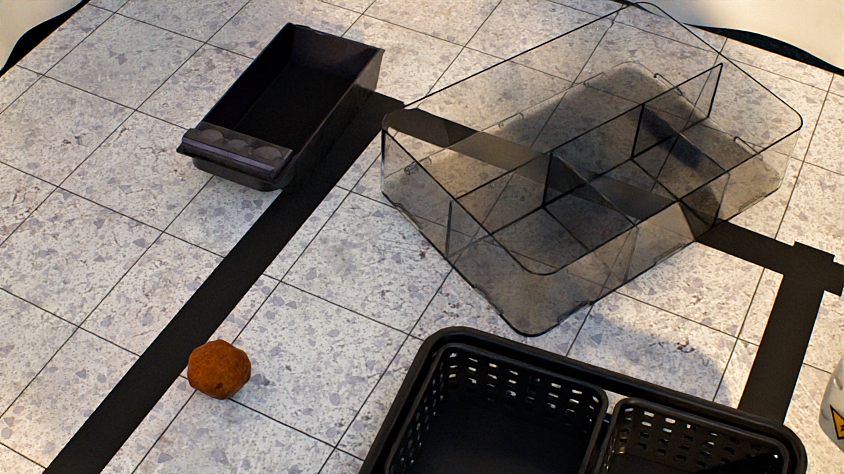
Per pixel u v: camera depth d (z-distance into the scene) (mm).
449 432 789
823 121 1039
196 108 1026
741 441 732
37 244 907
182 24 1114
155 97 1036
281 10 1132
